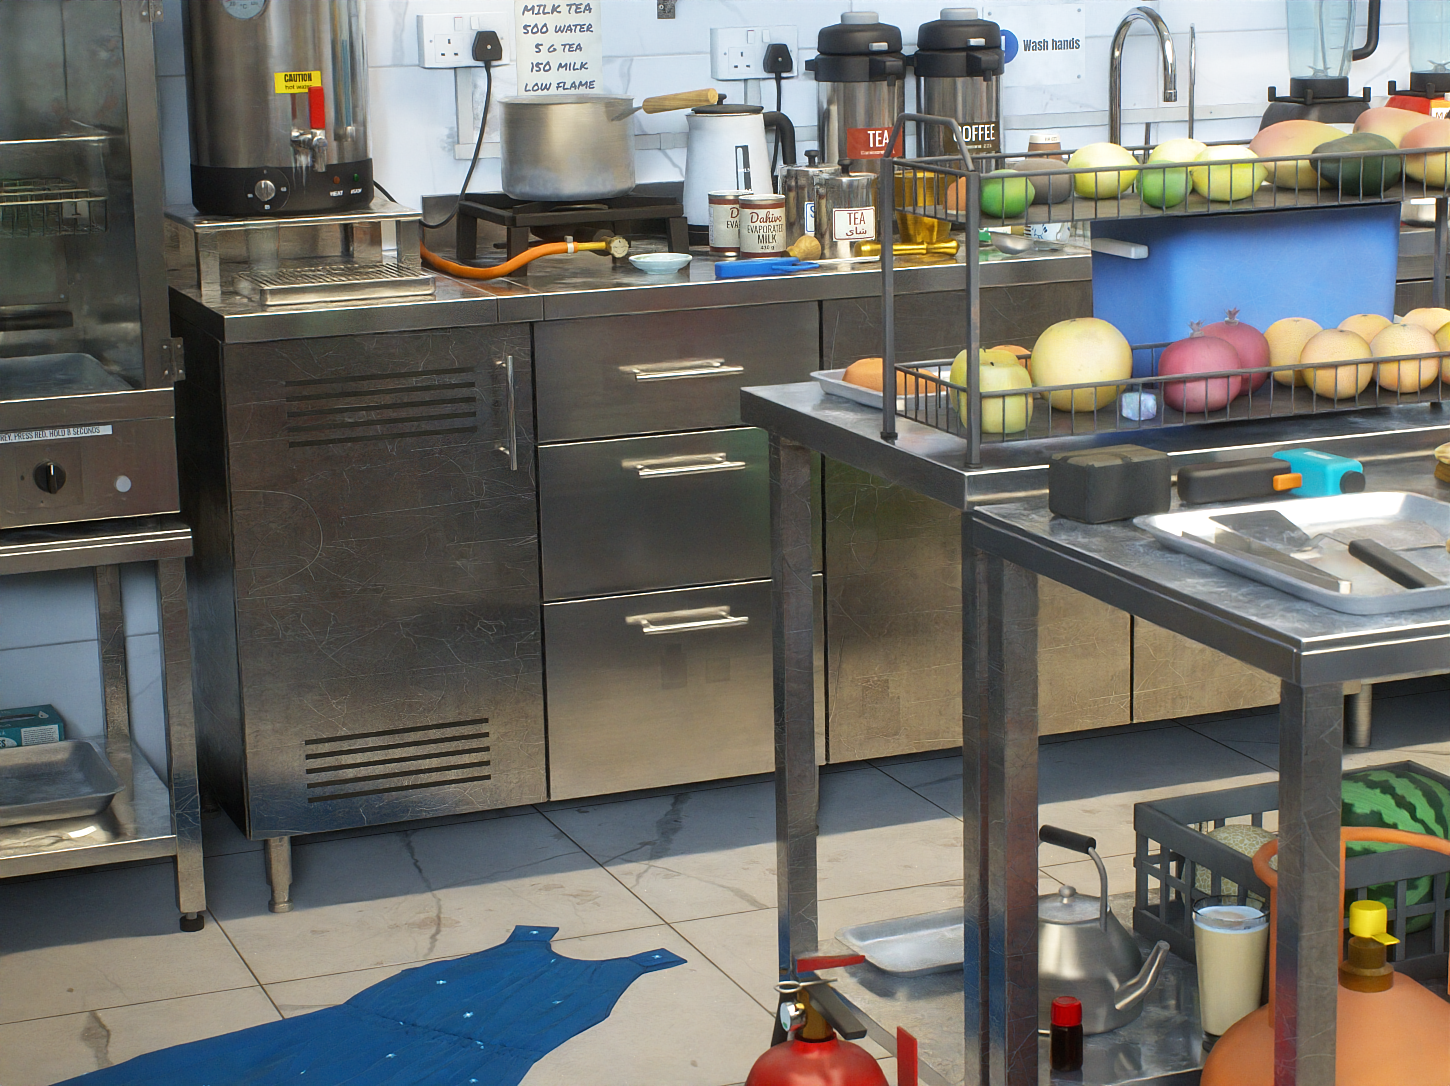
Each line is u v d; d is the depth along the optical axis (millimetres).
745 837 4735
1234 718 5351
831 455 3223
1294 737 2407
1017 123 5271
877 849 4660
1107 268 3439
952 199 3007
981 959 3053
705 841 4720
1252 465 2897
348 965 4202
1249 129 5463
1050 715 4821
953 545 4699
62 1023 4006
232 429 4242
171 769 4296
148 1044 3925
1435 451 3001
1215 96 5425
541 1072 3800
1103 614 4822
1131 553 2683
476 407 4369
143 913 4440
